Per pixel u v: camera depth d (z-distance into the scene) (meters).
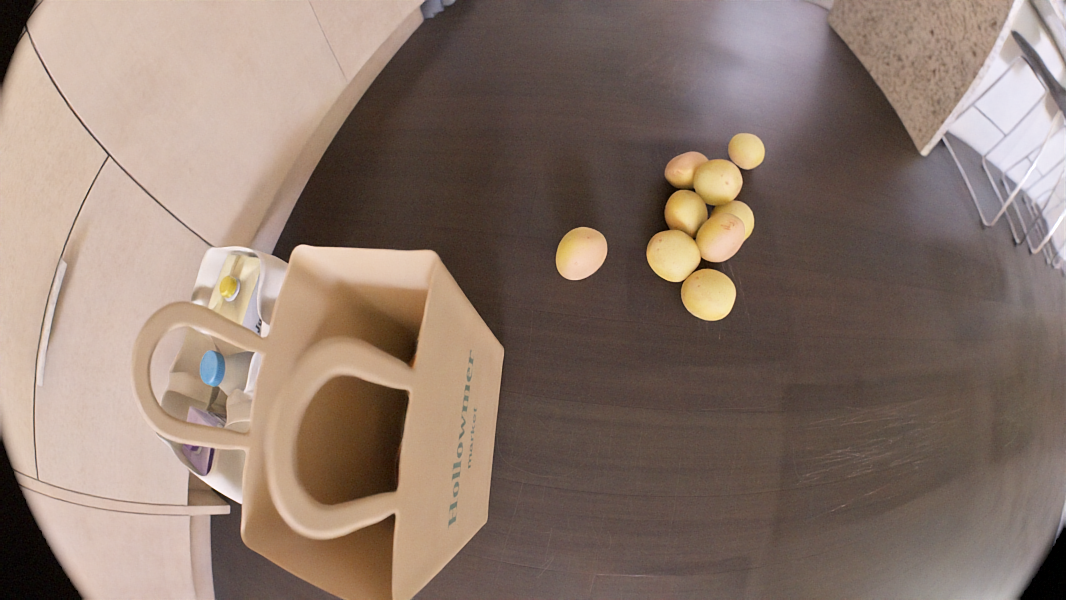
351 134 0.750
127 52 0.147
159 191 0.275
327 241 0.609
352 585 0.152
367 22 0.668
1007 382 0.333
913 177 0.648
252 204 0.476
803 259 0.550
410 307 0.373
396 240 0.601
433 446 0.234
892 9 0.647
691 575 0.337
